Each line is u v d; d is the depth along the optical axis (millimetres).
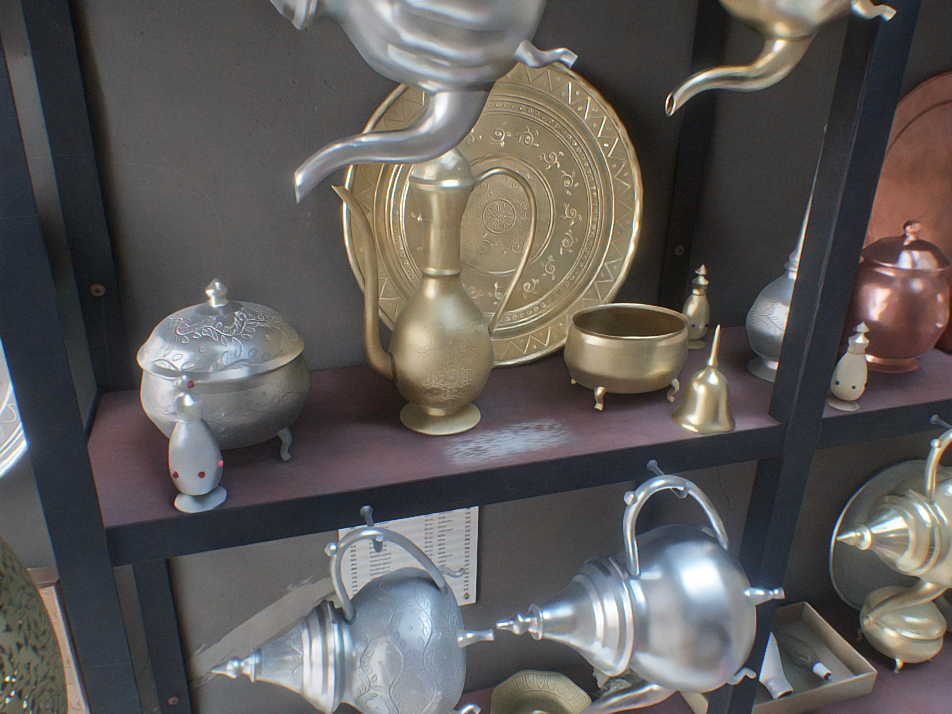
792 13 404
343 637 494
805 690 888
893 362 720
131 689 510
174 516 474
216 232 620
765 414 632
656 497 894
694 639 544
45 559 686
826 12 400
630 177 695
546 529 860
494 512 826
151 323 633
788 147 759
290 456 544
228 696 812
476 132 646
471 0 319
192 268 625
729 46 696
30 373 409
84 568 464
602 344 603
